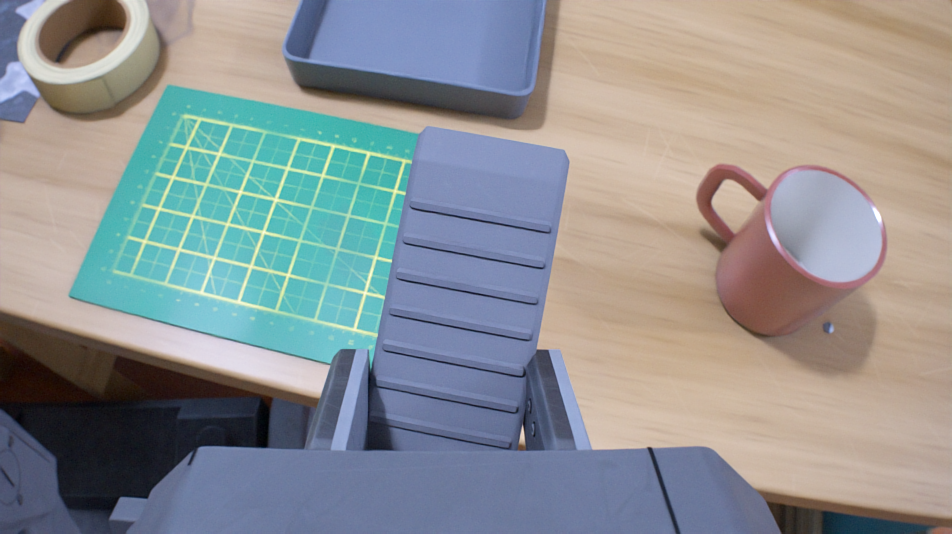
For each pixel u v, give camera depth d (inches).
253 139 20.08
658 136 21.33
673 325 18.80
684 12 23.68
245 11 22.23
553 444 5.79
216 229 18.82
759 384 18.27
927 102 23.14
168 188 19.22
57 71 19.02
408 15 22.38
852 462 17.53
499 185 7.41
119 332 17.51
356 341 17.84
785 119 22.09
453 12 22.57
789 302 16.74
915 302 19.69
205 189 19.29
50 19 19.97
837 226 17.86
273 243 18.78
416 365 7.28
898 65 23.75
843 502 17.11
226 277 18.27
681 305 19.06
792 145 21.67
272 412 38.57
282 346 17.63
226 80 21.02
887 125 22.46
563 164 7.48
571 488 4.63
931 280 20.05
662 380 18.14
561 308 18.76
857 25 24.39
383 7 22.45
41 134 19.78
